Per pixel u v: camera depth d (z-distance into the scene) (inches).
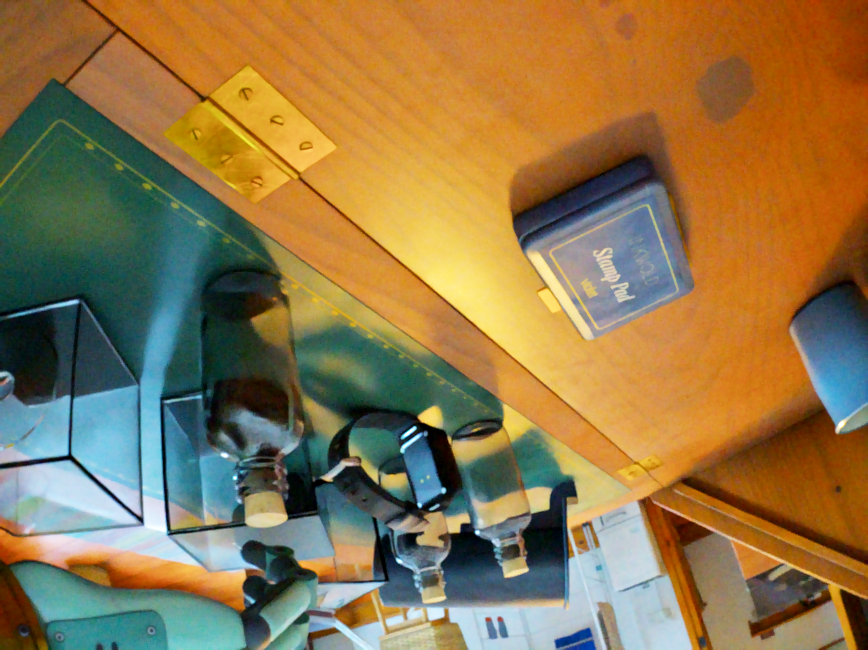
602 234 10.86
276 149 8.77
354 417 15.60
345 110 8.54
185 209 9.20
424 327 13.19
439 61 8.22
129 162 8.22
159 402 13.24
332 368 13.63
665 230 11.15
